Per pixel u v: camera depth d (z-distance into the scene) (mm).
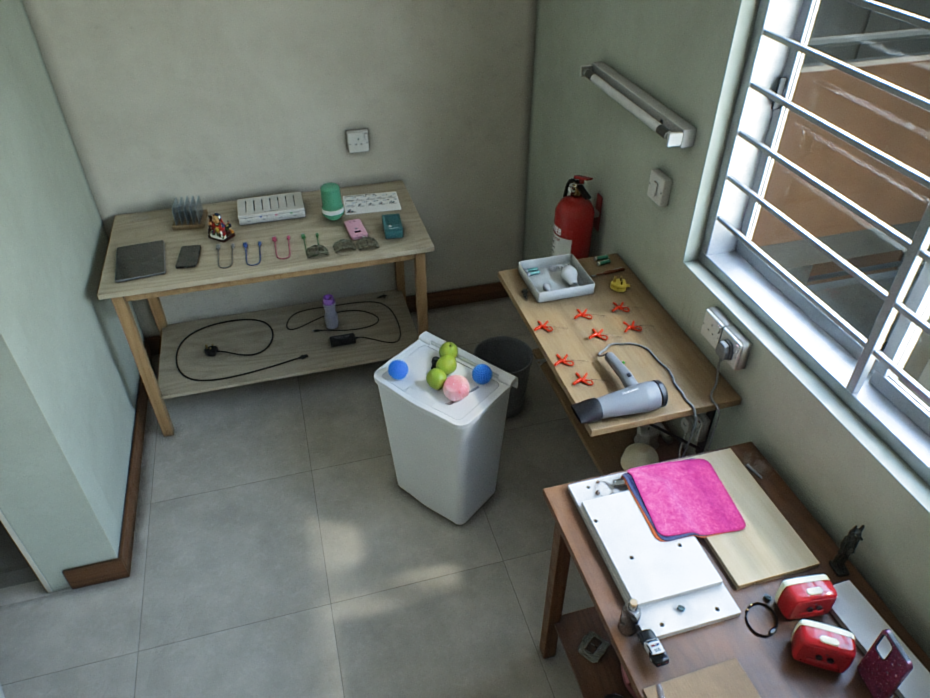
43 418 1948
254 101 2787
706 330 1992
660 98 2083
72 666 2165
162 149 2801
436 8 2764
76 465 2125
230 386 2886
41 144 2322
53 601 2337
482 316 3587
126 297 2514
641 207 2307
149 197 2901
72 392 2201
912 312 1423
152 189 2885
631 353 2092
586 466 2800
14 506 2105
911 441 1491
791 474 1789
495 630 2258
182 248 2660
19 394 1882
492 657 2188
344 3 2663
